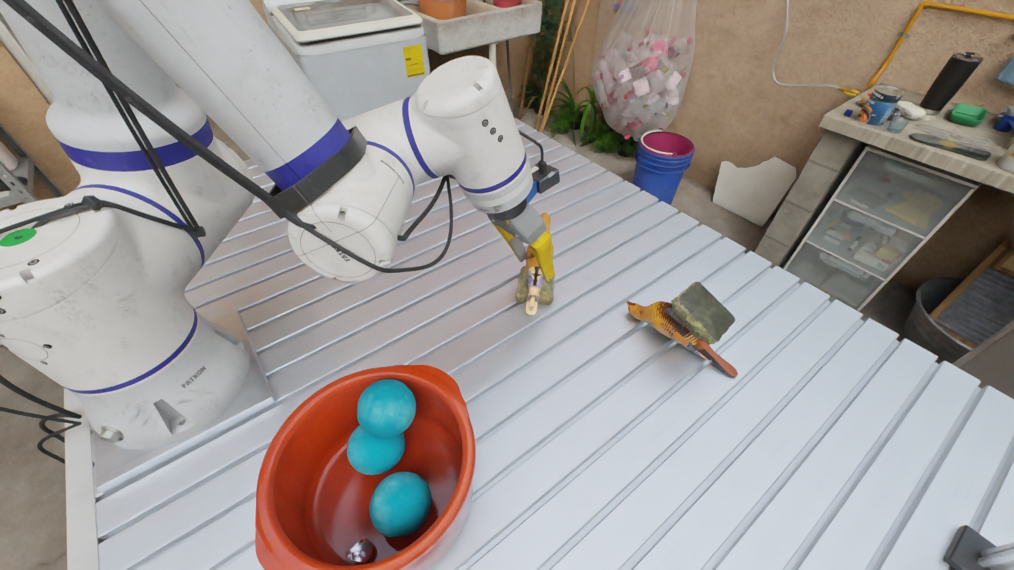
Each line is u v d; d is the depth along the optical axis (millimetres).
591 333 717
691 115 2562
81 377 468
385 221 395
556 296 778
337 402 523
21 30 403
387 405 474
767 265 839
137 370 495
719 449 577
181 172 527
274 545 391
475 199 549
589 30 2872
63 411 555
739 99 2303
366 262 400
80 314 425
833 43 1884
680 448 578
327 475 542
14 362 1746
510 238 710
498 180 516
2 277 380
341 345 698
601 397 645
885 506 526
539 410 617
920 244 1617
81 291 417
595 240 892
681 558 487
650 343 703
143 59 459
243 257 852
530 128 1262
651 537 512
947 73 1494
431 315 745
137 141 433
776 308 758
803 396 634
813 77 1997
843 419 608
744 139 2376
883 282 1772
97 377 474
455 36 2277
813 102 2041
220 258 850
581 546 495
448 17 2293
